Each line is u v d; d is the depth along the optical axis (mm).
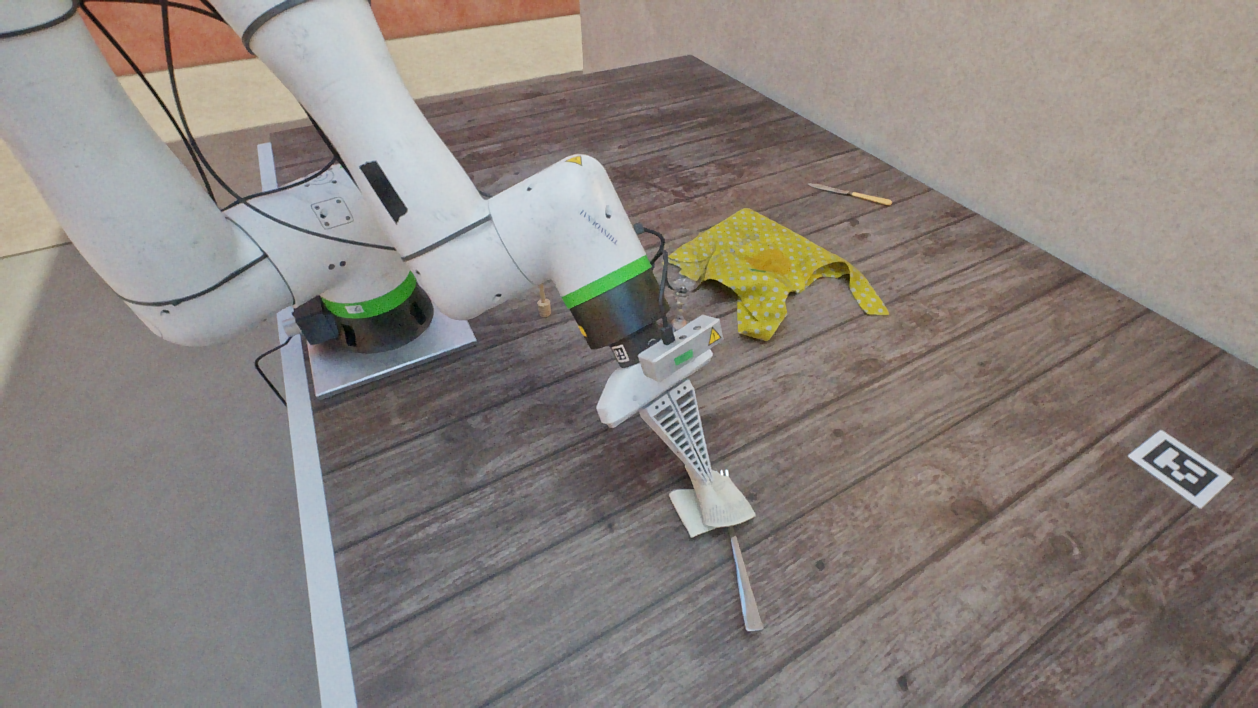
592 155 1275
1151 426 735
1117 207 947
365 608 563
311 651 1205
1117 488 668
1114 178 937
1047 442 715
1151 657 536
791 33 1480
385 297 757
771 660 532
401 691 511
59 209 467
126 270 511
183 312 562
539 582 583
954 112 1149
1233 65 768
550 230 514
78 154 440
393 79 486
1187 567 600
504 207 520
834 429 727
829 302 910
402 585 579
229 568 1332
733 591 578
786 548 611
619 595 574
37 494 1468
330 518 632
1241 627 557
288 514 1433
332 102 463
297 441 710
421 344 815
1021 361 818
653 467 684
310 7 430
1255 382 792
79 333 1904
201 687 1155
